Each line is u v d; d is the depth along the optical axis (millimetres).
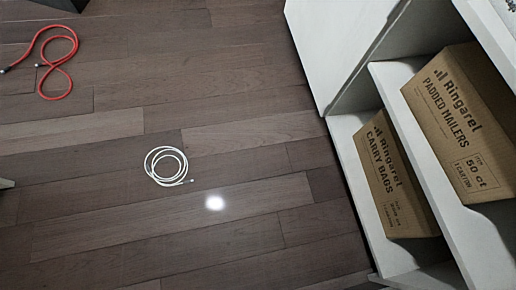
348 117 931
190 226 834
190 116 984
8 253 758
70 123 927
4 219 790
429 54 677
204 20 1174
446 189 534
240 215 862
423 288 582
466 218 514
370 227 788
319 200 907
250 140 969
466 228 506
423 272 707
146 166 887
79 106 956
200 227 836
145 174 884
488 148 451
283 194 903
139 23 1132
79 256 771
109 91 992
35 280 739
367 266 838
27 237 778
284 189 910
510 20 375
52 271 751
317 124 1022
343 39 698
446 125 519
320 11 797
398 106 603
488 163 456
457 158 511
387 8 521
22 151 873
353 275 823
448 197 528
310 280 806
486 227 511
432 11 525
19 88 960
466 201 513
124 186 862
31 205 812
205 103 1011
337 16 708
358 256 847
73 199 831
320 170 950
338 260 837
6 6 1096
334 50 756
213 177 903
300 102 1054
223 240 827
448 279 605
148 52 1078
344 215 895
